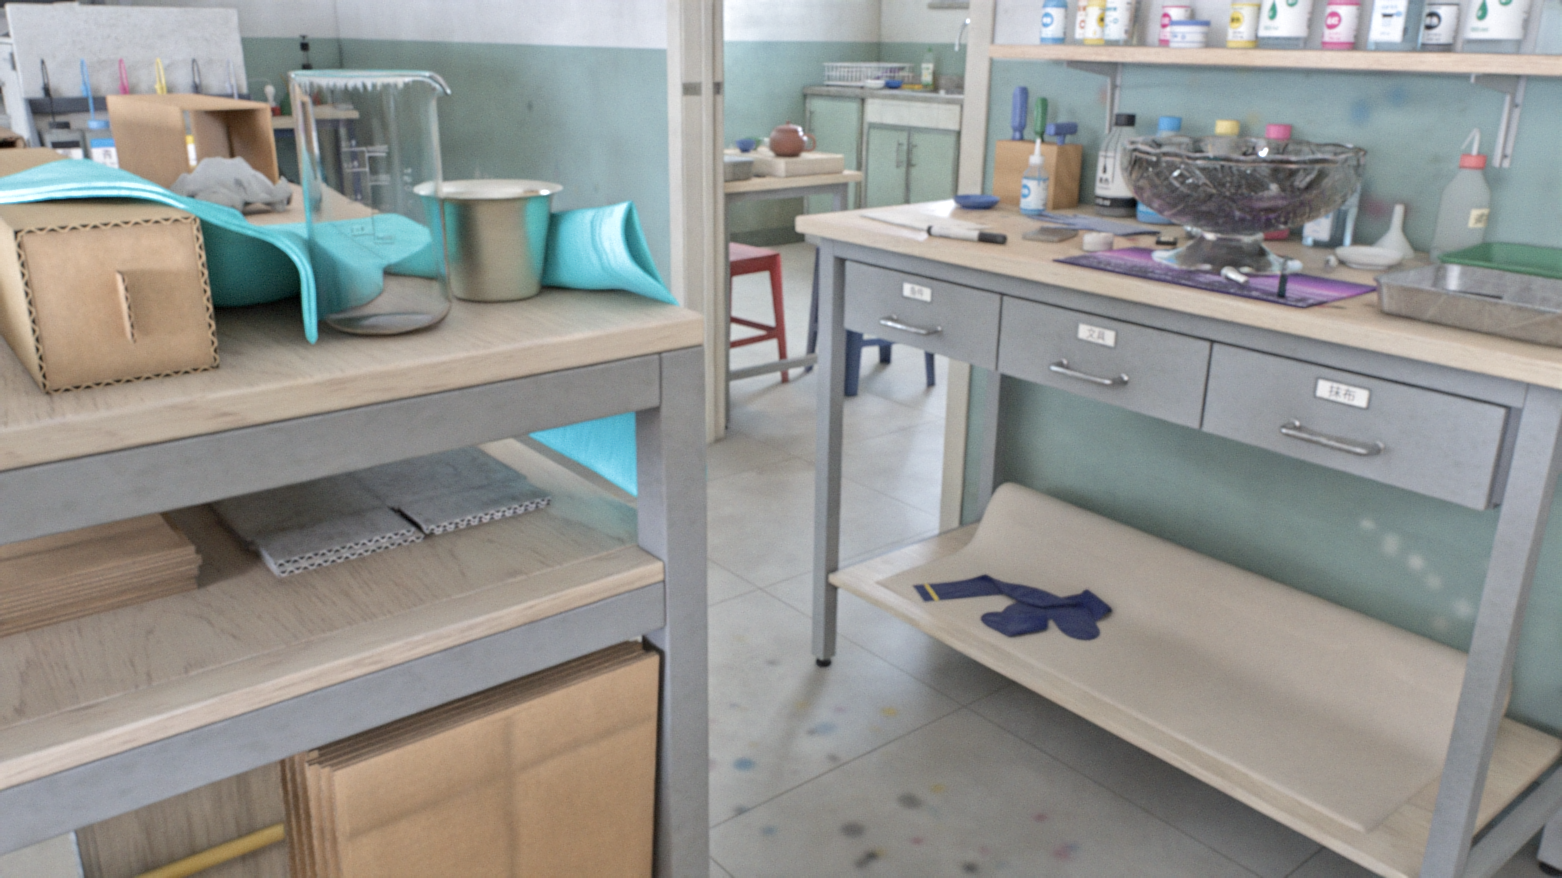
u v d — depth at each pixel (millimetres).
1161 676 1852
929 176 5943
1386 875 1436
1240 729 1713
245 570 657
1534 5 1584
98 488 479
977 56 2322
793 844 1767
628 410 632
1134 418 2210
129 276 497
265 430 515
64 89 2472
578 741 673
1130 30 1970
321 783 584
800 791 1891
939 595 2105
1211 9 1940
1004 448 2431
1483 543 1766
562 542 698
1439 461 1286
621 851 727
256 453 515
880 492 3127
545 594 634
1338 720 1737
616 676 674
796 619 2445
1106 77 2117
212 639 583
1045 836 1792
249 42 4756
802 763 1963
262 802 820
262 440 515
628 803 716
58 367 490
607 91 3414
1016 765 1966
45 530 470
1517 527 1239
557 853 693
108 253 490
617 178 3462
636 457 678
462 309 650
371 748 597
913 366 4315
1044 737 2045
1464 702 1317
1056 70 2197
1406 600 1874
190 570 635
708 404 3430
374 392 541
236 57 2660
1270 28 1712
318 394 525
